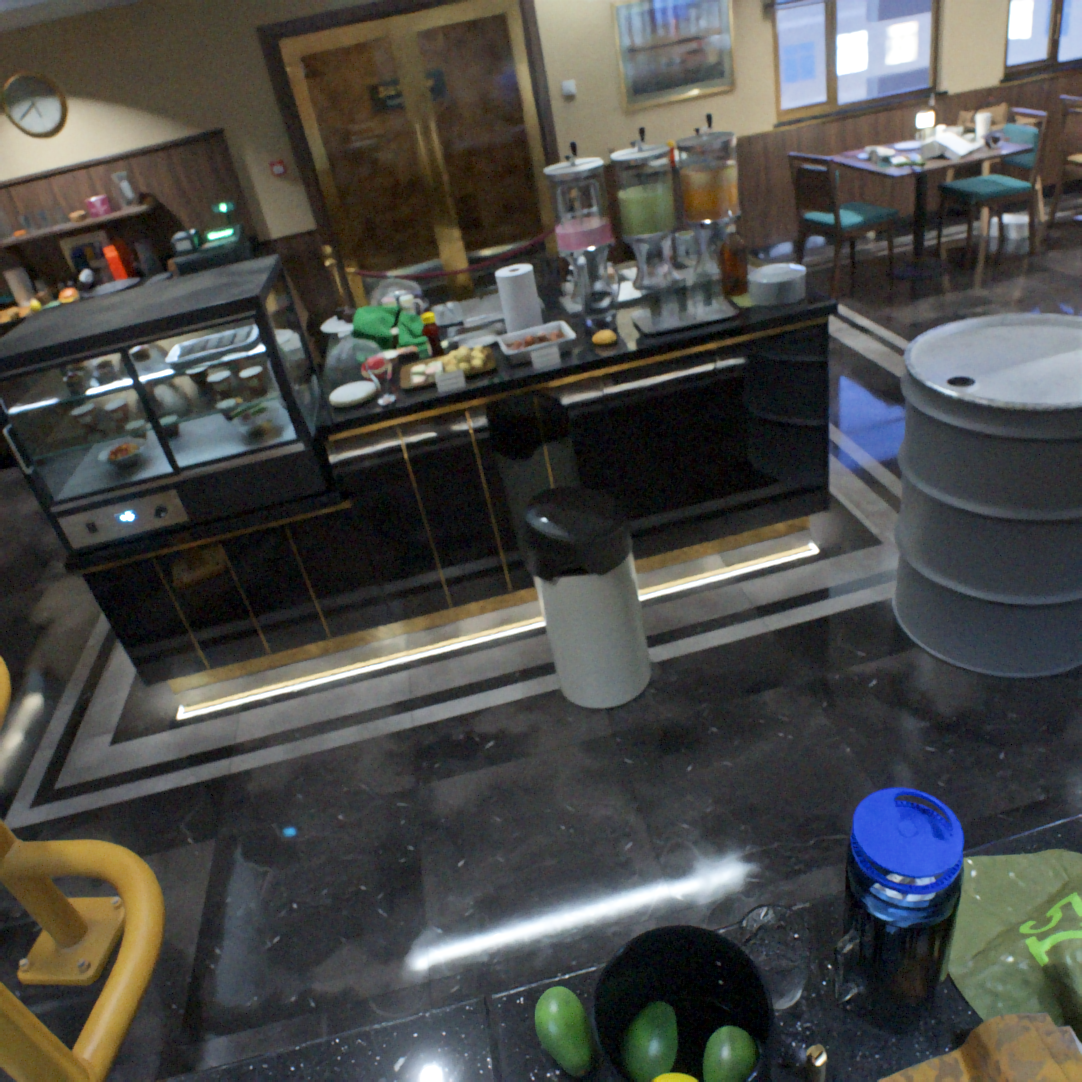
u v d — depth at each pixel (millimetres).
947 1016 824
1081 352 2130
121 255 5309
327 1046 913
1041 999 799
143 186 5139
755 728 2335
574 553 2211
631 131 5566
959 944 880
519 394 2582
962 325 2372
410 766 2447
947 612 2332
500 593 2923
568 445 2690
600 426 2678
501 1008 917
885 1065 797
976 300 4771
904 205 6159
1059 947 792
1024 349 2204
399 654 2913
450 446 2615
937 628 2390
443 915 2002
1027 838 974
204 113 5041
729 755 2269
